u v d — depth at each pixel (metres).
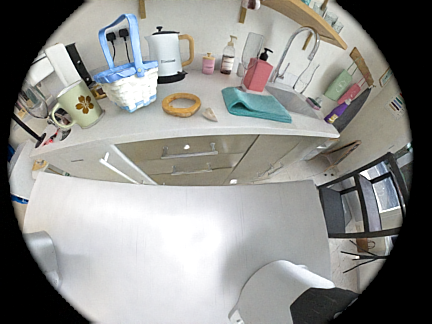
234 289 0.111
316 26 0.173
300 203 0.198
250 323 0.053
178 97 0.296
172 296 0.096
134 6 0.153
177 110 0.249
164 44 0.241
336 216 0.795
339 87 0.492
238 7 0.223
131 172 0.431
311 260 0.130
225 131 0.270
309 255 0.137
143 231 0.146
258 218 0.179
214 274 0.124
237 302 0.097
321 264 0.122
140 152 0.327
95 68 0.312
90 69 0.302
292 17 0.207
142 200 0.173
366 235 0.291
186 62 0.364
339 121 0.870
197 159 0.437
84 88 0.161
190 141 0.326
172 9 0.211
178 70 0.347
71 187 0.149
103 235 0.125
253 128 0.273
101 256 0.105
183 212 0.173
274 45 0.377
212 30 0.321
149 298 0.087
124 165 0.366
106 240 0.122
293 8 0.138
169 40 0.237
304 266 0.120
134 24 0.091
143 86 0.213
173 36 0.234
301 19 0.186
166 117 0.254
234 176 0.745
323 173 1.344
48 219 0.092
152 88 0.241
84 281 0.065
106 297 0.064
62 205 0.123
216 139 0.338
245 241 0.156
